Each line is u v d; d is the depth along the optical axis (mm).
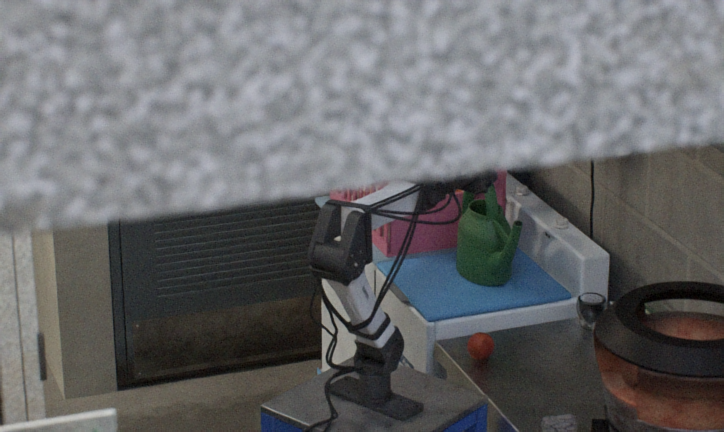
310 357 5615
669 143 955
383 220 3425
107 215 856
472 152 915
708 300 3440
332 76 873
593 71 923
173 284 5335
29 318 2415
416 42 882
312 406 3562
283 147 877
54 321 5326
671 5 926
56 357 5383
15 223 841
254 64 856
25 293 2400
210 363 5470
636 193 4035
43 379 2446
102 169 847
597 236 4248
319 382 3658
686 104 951
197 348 5436
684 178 3820
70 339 5278
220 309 5418
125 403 5323
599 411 3601
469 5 885
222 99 857
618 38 922
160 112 848
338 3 860
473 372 3760
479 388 3694
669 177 3881
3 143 825
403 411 3524
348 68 874
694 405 3171
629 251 4103
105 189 851
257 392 5396
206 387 5424
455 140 909
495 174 3718
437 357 3893
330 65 870
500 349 3860
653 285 3411
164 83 843
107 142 843
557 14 904
